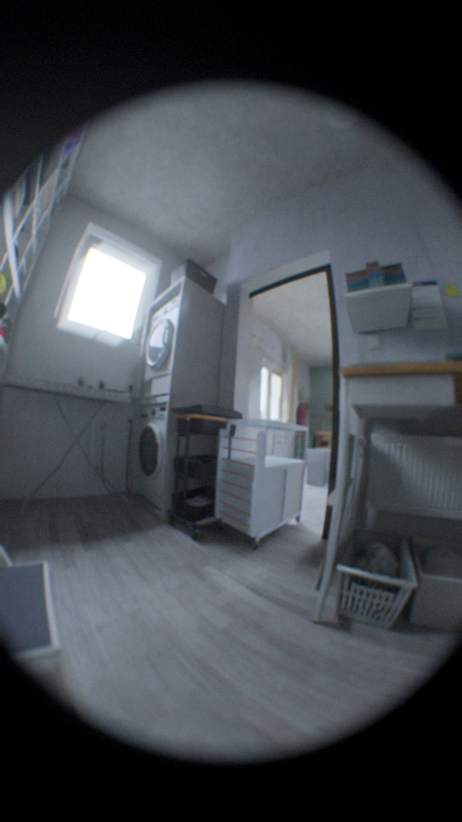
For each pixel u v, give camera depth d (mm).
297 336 4368
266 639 517
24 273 875
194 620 589
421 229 689
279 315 3627
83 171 909
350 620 546
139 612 572
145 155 950
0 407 978
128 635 457
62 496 1392
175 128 759
